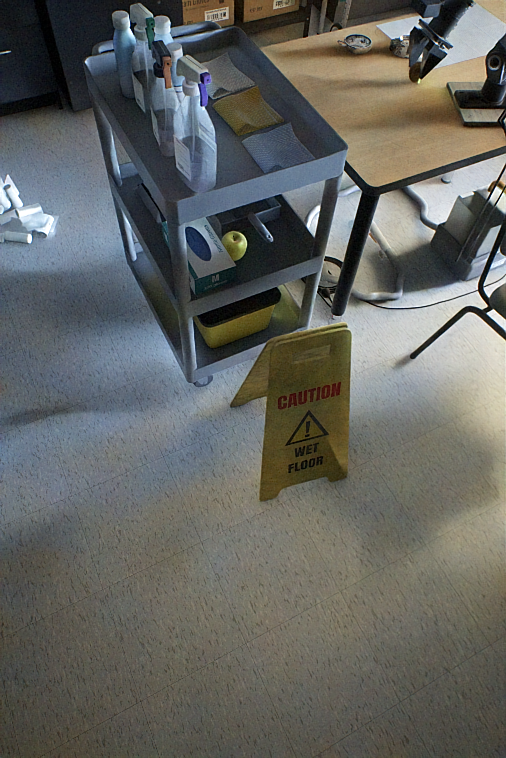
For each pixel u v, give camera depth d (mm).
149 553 1582
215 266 1468
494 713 1404
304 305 1724
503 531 1659
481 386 1934
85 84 2542
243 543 1608
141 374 1904
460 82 1566
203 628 1483
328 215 1400
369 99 1527
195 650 1454
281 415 1423
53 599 1506
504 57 1394
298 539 1621
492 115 1485
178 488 1690
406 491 1714
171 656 1444
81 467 1714
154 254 1571
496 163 2611
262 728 1367
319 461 1618
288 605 1522
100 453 1741
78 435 1771
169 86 1135
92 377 1890
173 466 1728
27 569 1546
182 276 1326
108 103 1300
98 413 1817
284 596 1535
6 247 2197
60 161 2492
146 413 1824
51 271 2139
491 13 1824
